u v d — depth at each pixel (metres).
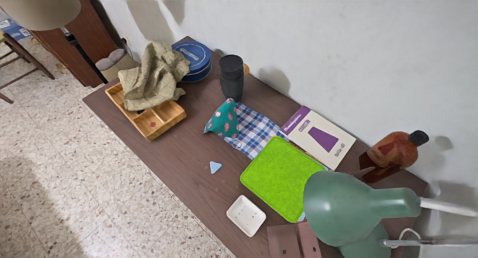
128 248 1.141
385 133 0.600
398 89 0.492
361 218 0.271
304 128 0.677
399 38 0.423
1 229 1.175
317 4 0.486
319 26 0.518
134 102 0.667
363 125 0.633
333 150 0.637
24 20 0.723
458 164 0.517
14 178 1.329
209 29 0.823
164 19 1.007
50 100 1.666
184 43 0.801
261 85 0.781
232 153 0.631
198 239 1.172
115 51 1.556
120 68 1.581
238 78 0.618
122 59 1.558
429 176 0.598
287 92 0.765
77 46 0.984
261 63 0.753
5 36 1.410
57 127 1.536
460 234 0.473
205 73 0.778
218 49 0.874
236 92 0.667
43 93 1.703
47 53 1.958
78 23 1.392
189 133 0.664
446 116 0.462
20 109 1.613
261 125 0.686
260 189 0.568
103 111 0.701
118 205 1.258
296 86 0.713
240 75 0.616
